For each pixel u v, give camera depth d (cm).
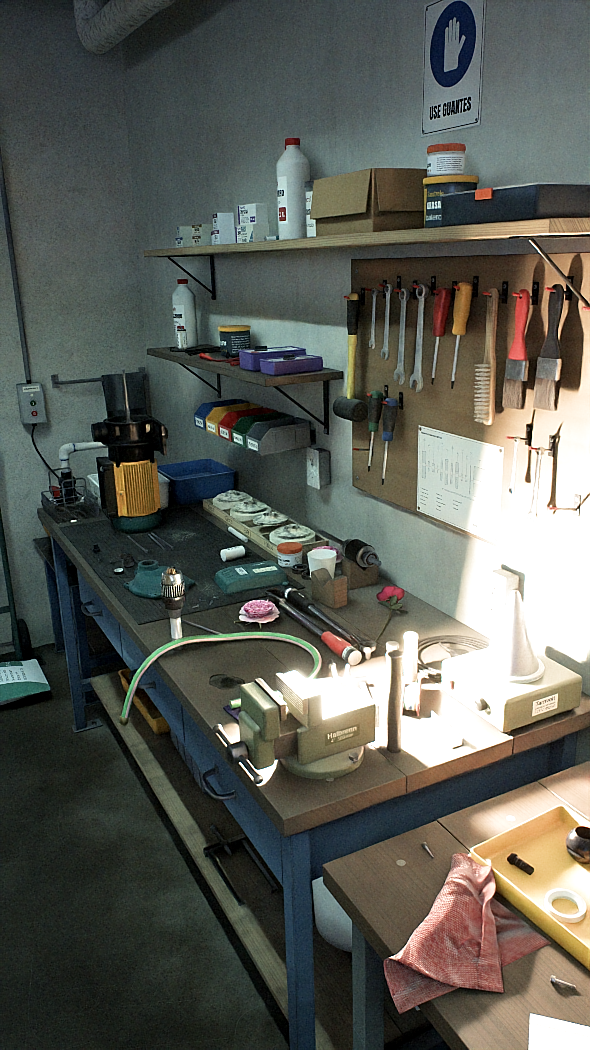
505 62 155.1
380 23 186.6
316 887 190.7
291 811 131.2
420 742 148.7
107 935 225.1
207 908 233.3
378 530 224.4
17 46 326.8
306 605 202.3
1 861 254.4
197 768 248.1
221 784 166.0
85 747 312.9
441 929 109.6
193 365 261.6
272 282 256.0
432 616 200.4
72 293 360.9
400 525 214.1
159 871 248.0
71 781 292.6
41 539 378.0
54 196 347.3
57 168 345.0
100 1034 196.4
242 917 201.1
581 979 105.5
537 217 127.7
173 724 191.6
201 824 234.6
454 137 171.0
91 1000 205.5
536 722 153.9
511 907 117.4
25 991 208.6
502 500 173.9
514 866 124.7
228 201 274.7
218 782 167.6
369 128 197.0
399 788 139.2
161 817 272.1
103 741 316.5
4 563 354.9
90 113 345.1
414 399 196.1
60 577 303.8
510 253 162.2
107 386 369.3
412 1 175.6
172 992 206.9
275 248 202.5
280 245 199.9
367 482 221.8
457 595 197.0
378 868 125.6
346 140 206.5
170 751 270.1
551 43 144.8
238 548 240.9
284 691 140.8
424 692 165.7
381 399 204.2
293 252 240.7
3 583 381.3
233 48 252.9
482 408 166.6
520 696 148.7
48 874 248.3
